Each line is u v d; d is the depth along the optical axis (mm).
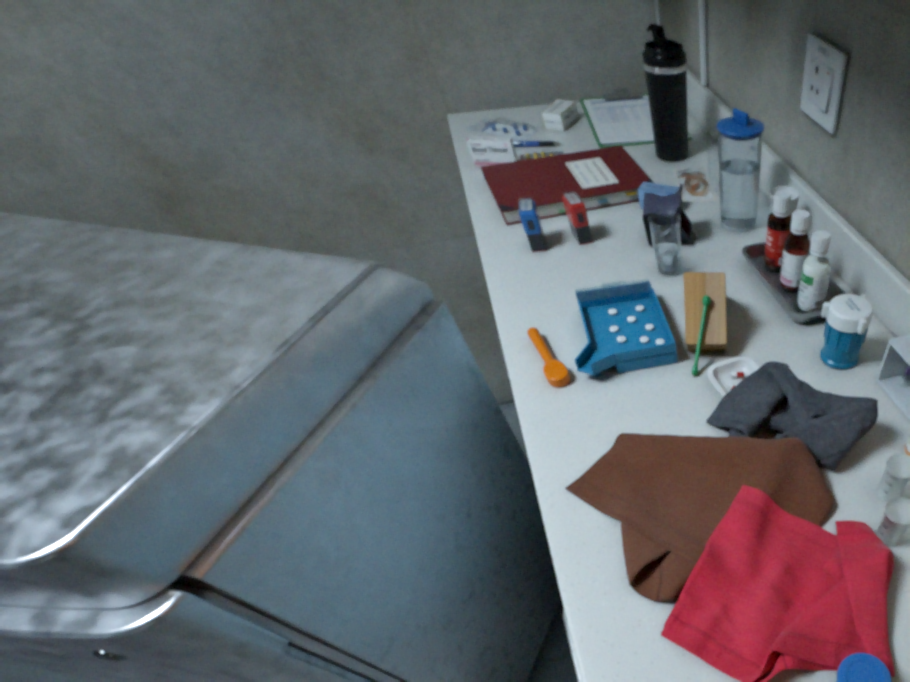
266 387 558
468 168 993
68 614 484
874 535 520
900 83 599
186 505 502
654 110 966
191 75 1020
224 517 538
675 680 446
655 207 807
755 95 919
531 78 1212
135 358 551
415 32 1085
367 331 673
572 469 576
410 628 835
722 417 606
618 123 1129
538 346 671
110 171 1083
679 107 963
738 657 454
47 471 462
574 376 664
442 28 1094
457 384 848
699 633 460
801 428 565
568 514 541
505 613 1136
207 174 1140
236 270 649
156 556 484
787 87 817
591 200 904
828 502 543
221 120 1083
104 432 490
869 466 592
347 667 740
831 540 528
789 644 435
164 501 483
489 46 1143
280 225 1259
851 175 737
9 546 418
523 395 641
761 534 515
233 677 597
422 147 1240
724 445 548
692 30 1077
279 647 612
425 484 813
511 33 1139
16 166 1030
